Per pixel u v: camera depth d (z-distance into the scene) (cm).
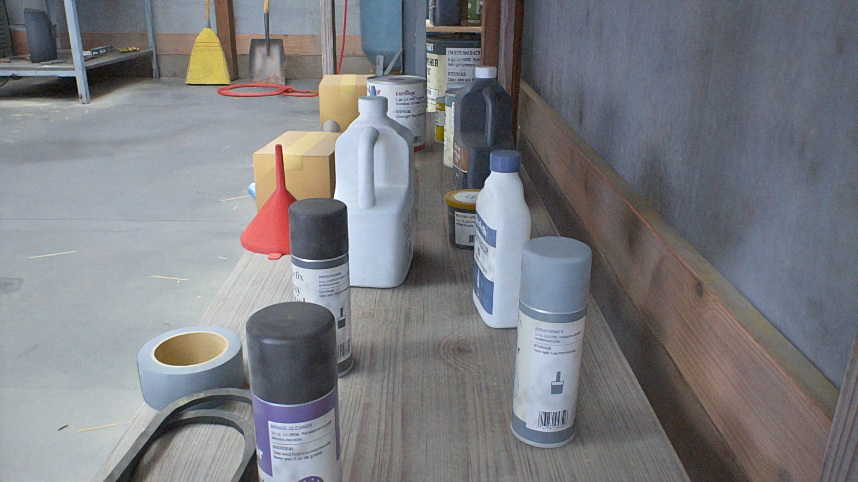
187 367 72.9
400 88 177.8
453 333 91.0
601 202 134.9
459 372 81.9
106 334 135.7
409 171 104.4
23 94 418.1
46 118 346.2
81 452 101.6
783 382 66.2
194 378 72.2
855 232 61.7
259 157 133.3
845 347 63.0
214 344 80.5
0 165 257.8
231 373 75.2
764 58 78.7
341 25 489.8
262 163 133.6
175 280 160.6
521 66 277.5
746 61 83.2
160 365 73.2
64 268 166.4
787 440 65.4
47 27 396.1
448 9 255.5
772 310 76.4
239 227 195.7
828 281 65.8
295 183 134.2
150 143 295.3
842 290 63.6
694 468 87.6
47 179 240.4
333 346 50.3
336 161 103.7
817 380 64.9
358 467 65.6
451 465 66.0
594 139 157.4
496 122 138.7
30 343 131.9
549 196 190.8
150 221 199.7
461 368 82.7
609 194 129.2
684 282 91.7
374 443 69.0
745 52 83.5
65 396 115.3
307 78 498.7
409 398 76.6
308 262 75.0
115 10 485.7
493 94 138.0
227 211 209.2
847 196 63.0
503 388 78.7
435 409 74.7
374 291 103.1
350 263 102.6
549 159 191.3
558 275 62.3
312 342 48.2
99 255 174.6
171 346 79.2
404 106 179.7
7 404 112.8
